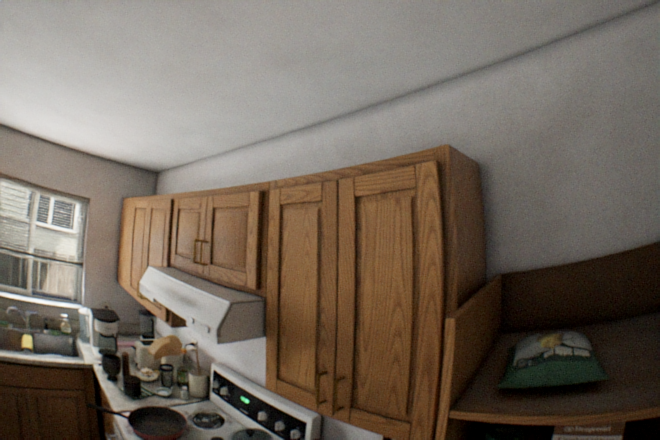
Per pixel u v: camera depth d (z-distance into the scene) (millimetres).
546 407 214
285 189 935
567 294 499
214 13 725
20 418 668
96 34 774
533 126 745
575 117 652
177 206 1433
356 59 906
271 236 911
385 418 446
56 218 1848
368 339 576
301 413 820
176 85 1070
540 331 500
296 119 1340
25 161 1758
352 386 543
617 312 376
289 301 776
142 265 1600
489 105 870
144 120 1407
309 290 745
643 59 513
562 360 273
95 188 2156
